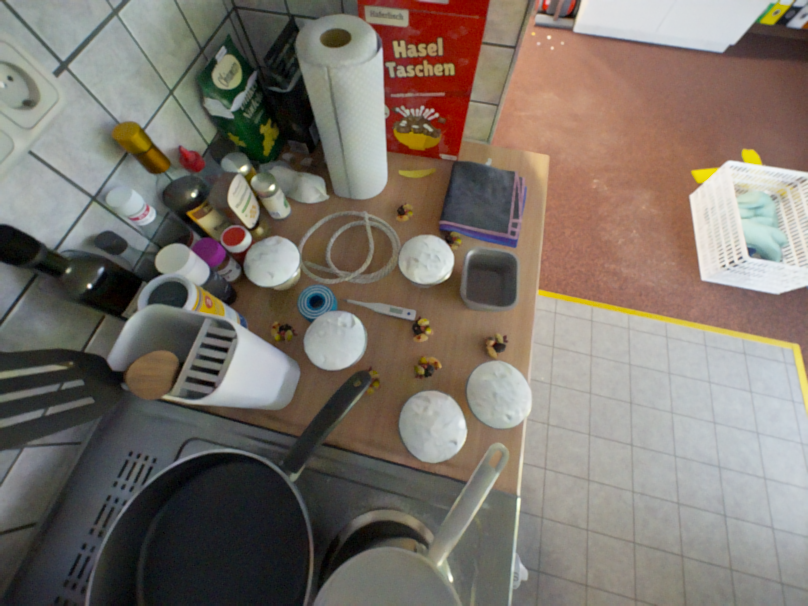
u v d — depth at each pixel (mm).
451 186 612
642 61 2148
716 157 1833
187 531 406
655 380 1369
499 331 529
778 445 1274
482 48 526
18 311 355
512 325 532
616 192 1742
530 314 540
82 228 400
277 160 667
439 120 583
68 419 228
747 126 1923
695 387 1358
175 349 386
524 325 532
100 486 442
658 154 1842
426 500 435
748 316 1475
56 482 436
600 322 1466
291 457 391
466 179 621
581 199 1725
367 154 531
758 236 1472
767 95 2022
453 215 595
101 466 451
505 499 435
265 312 542
